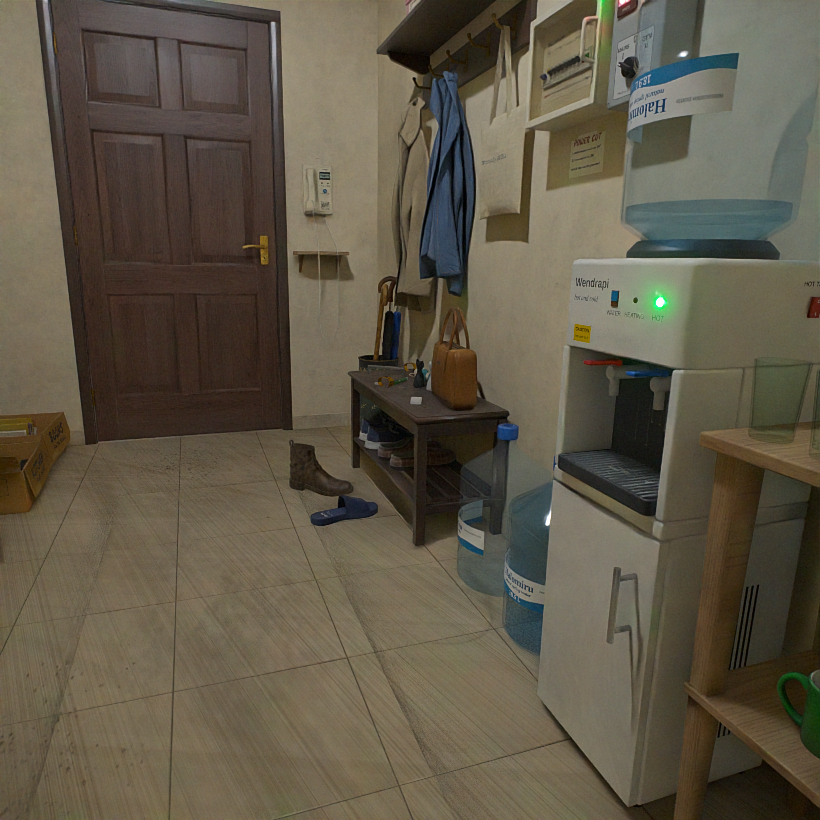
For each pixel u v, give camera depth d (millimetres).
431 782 1156
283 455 3094
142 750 1221
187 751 1220
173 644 1560
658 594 986
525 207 1960
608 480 1055
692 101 895
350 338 3570
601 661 1126
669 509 949
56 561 1977
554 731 1287
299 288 3410
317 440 3365
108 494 2546
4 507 2320
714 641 907
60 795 1116
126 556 2018
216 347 3342
